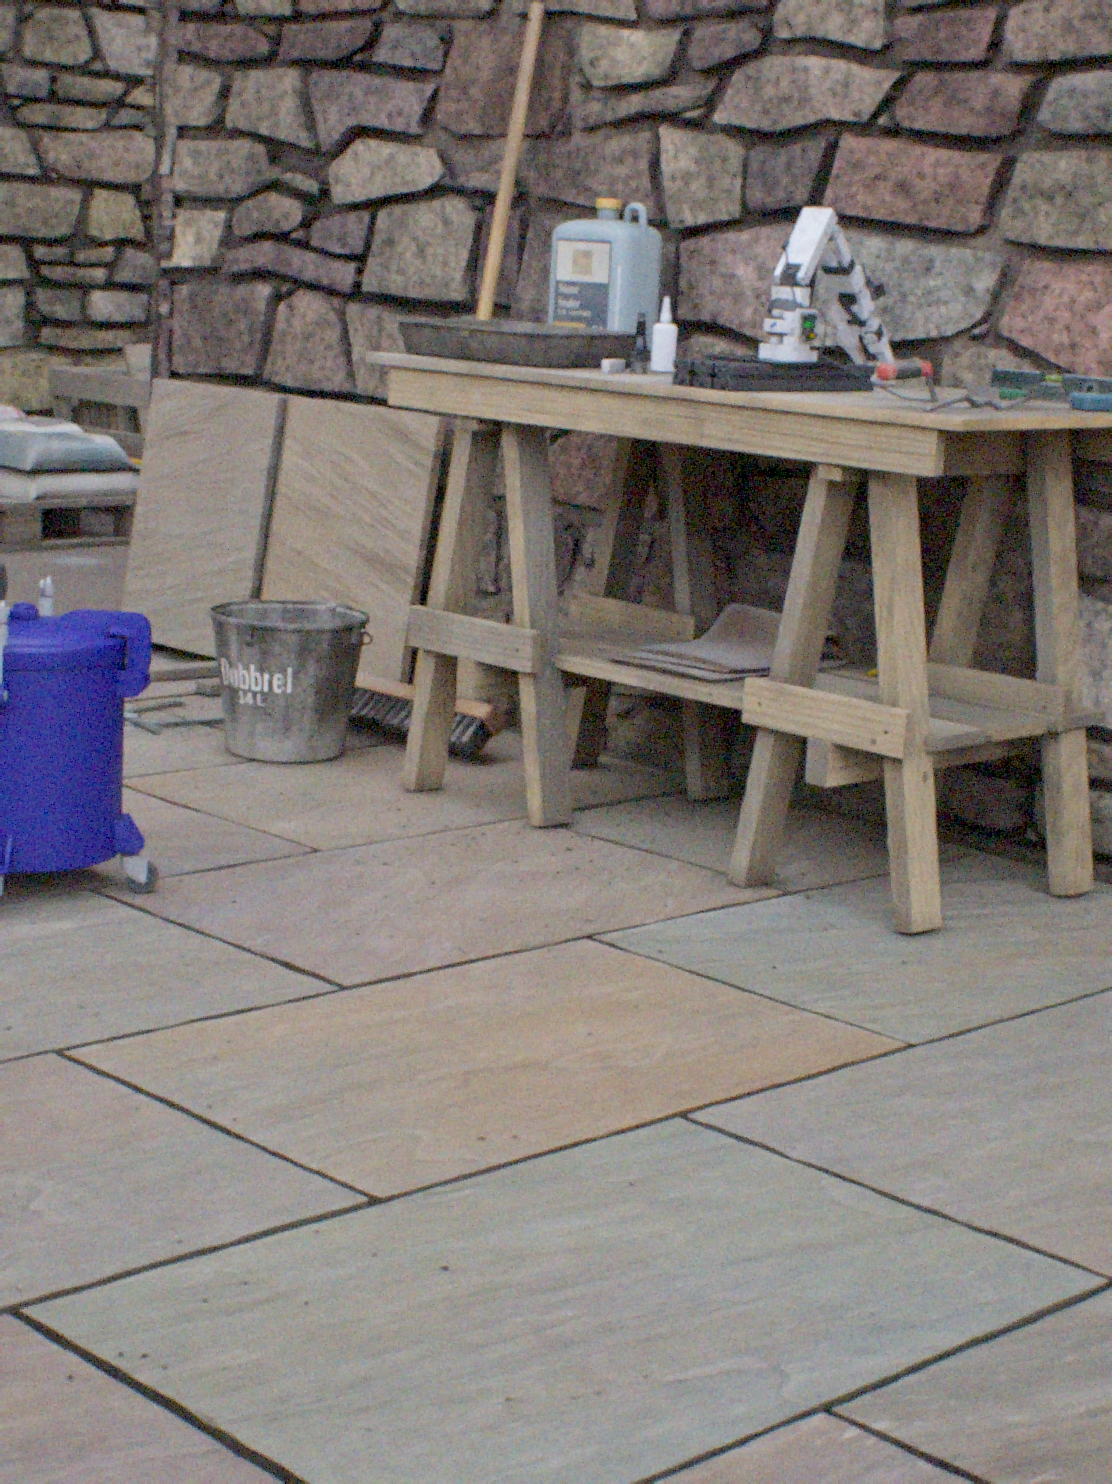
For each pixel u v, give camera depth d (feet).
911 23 14.402
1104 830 14.039
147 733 16.633
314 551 18.183
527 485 14.421
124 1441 7.132
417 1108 9.910
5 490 25.119
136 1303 8.021
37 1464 6.978
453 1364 7.707
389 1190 9.053
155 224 19.649
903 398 13.008
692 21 15.686
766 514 15.522
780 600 15.580
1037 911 13.373
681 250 15.834
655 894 13.262
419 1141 9.554
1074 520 13.957
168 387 19.468
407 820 14.653
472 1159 9.396
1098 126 13.589
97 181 28.781
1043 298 13.984
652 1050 10.738
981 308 14.305
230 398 18.928
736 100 15.390
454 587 14.953
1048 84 13.928
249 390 18.899
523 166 16.876
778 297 13.344
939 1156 9.689
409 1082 10.187
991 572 14.391
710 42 15.474
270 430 18.584
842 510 12.942
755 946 12.420
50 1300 8.081
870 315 13.981
